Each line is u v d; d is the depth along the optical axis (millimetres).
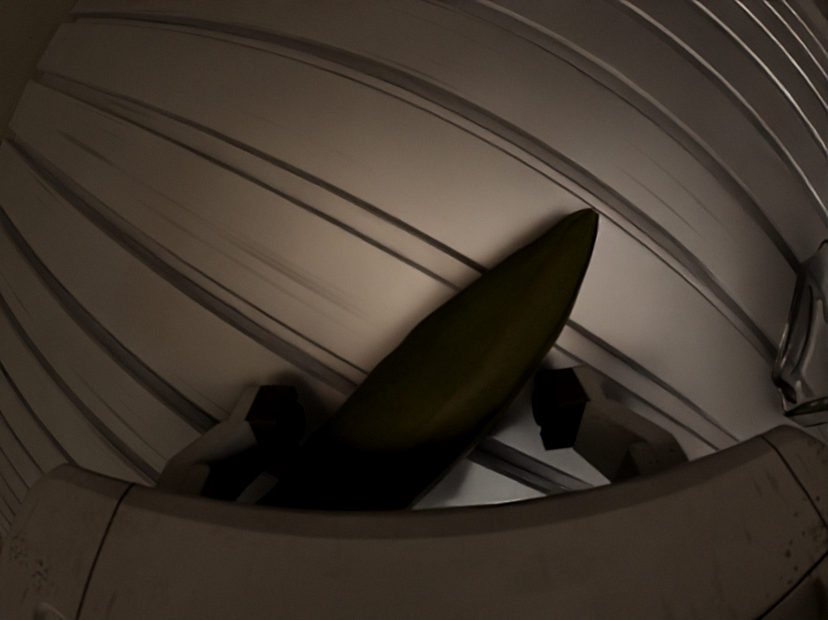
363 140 110
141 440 126
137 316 120
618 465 78
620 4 101
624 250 110
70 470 56
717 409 114
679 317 112
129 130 112
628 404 116
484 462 121
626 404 116
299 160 112
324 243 114
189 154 113
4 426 136
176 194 114
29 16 84
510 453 131
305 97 109
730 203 106
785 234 105
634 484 52
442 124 109
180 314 119
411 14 104
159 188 114
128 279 119
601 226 110
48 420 130
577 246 91
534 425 118
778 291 108
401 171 111
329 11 105
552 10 101
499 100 107
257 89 109
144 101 111
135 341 121
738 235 107
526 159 120
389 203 112
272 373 119
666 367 114
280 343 126
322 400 120
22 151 122
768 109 98
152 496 54
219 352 120
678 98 102
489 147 109
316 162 112
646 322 112
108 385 124
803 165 99
